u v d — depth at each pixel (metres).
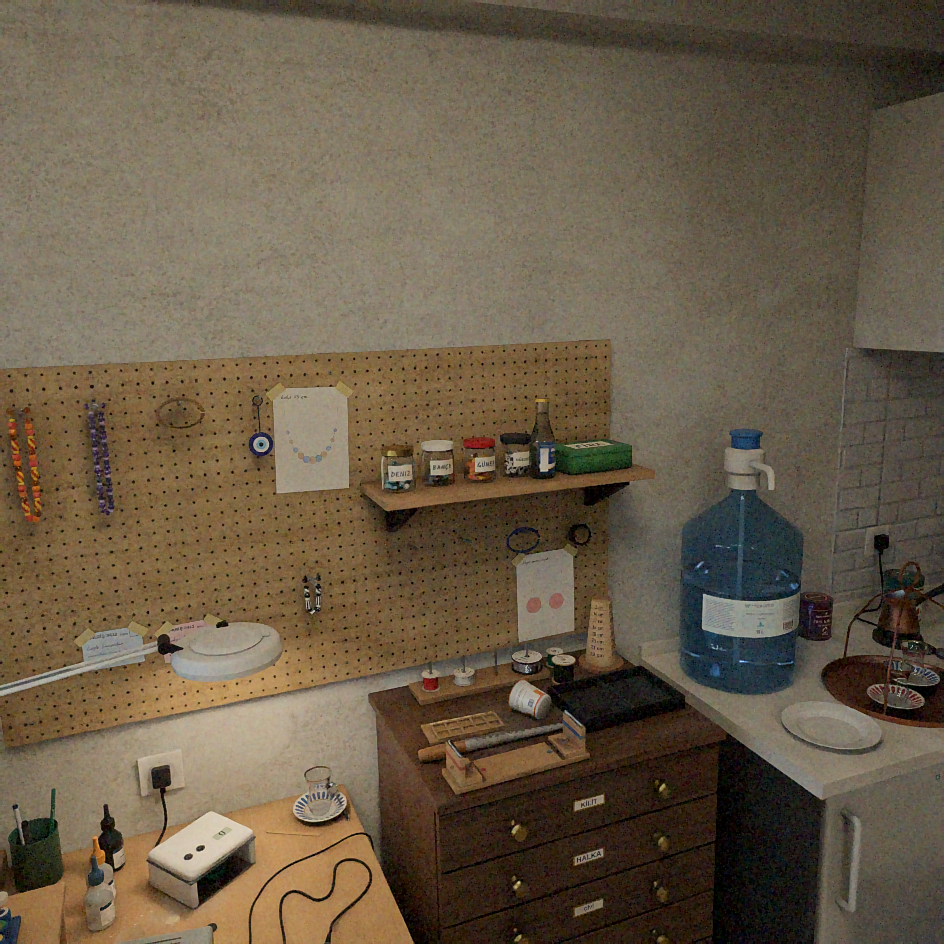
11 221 1.412
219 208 1.531
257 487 1.626
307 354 1.617
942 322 1.926
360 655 1.775
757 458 1.839
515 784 1.465
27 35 1.374
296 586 1.693
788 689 1.891
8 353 1.445
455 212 1.701
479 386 1.766
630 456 1.771
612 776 1.555
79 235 1.453
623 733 1.624
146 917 1.451
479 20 1.644
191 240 1.522
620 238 1.856
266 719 1.746
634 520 2.011
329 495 1.684
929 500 2.378
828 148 2.027
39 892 1.290
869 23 1.883
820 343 2.129
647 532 2.032
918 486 2.351
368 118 1.602
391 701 1.776
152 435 1.535
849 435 2.217
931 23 1.949
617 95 1.790
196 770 1.709
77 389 1.474
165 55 1.454
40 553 1.500
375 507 1.727
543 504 1.879
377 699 1.786
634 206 1.855
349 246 1.632
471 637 1.871
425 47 1.619
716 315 1.992
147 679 1.614
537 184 1.758
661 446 2.001
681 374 1.985
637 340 1.922
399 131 1.629
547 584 1.920
